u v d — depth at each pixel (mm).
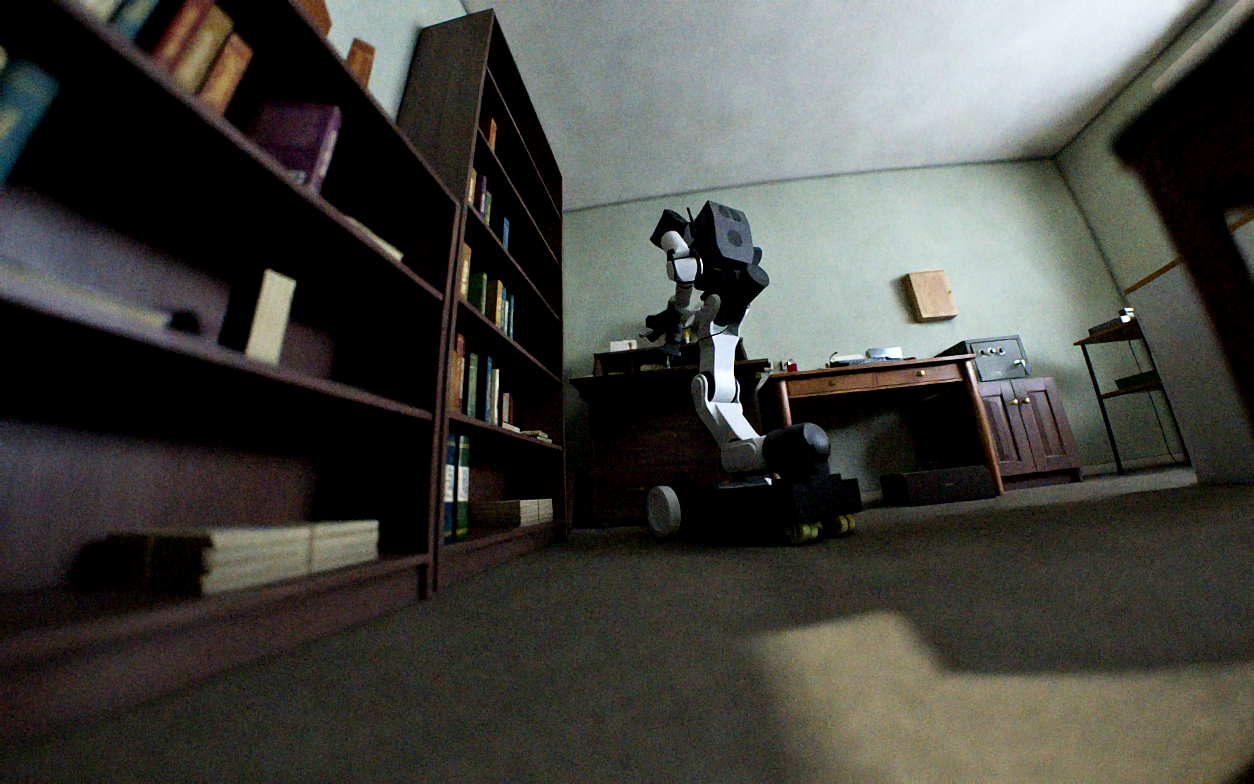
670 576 769
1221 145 198
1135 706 202
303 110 546
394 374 802
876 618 433
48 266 381
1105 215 2301
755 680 323
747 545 1074
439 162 1040
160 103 339
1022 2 1616
